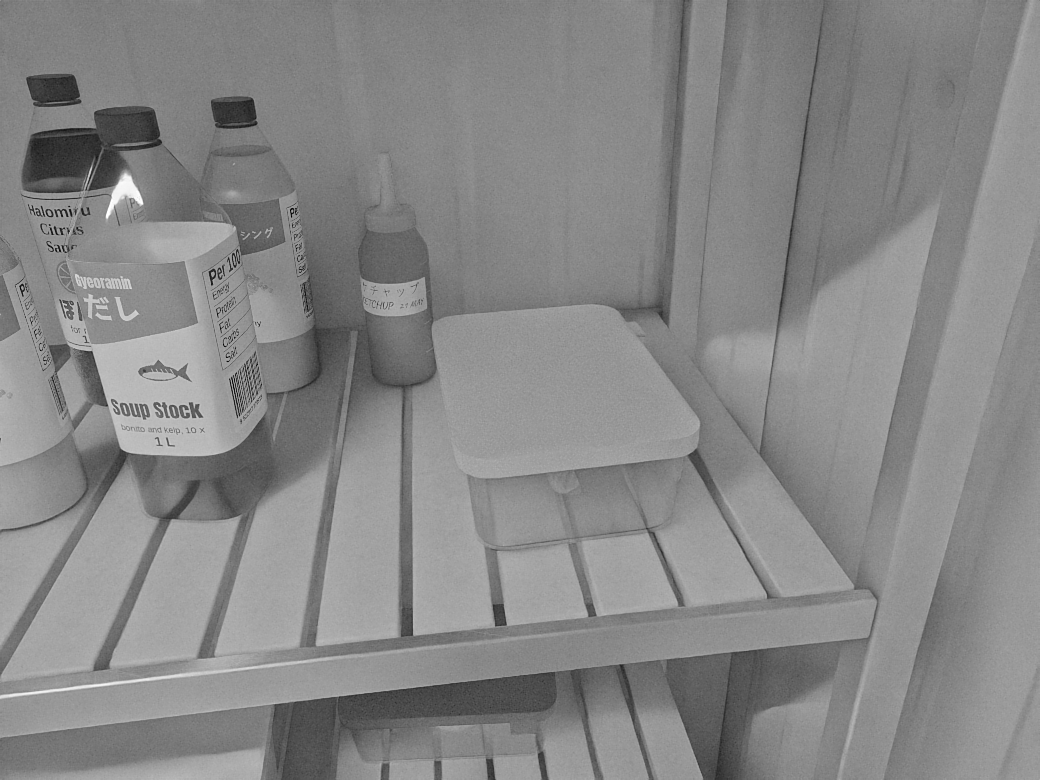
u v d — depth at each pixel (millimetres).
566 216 858
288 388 736
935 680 696
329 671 463
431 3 750
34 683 447
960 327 413
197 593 506
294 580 516
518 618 483
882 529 487
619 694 956
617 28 781
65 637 476
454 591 504
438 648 466
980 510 621
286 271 692
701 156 815
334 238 836
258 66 755
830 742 577
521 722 835
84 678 449
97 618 489
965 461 454
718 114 830
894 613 501
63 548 551
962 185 393
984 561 621
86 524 588
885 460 478
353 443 662
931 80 643
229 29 738
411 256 700
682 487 601
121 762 755
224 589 523
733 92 822
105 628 481
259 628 479
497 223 852
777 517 567
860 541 802
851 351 793
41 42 725
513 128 810
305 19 742
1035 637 574
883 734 553
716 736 1269
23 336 527
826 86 806
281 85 765
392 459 640
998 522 602
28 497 558
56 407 560
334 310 872
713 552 534
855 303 779
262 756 758
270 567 527
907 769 751
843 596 498
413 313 719
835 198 803
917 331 437
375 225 690
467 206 839
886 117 707
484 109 798
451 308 888
